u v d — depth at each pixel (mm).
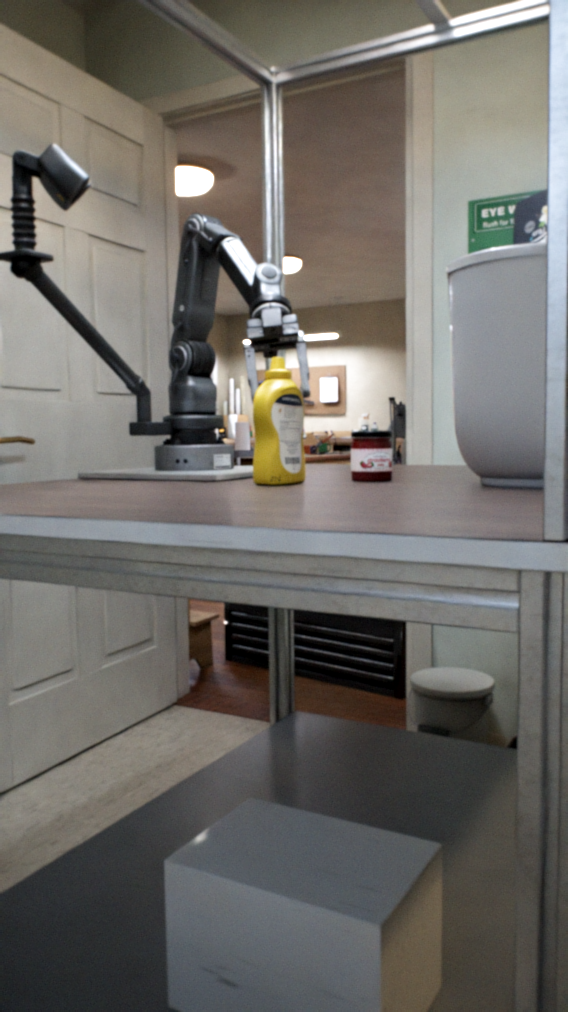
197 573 736
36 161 1149
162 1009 1029
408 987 955
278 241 2032
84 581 790
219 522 714
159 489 1166
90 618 2490
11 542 835
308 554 655
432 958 1029
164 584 742
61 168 1134
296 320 1301
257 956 957
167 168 2824
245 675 3268
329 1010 914
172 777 2300
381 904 914
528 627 583
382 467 1276
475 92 2255
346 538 637
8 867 1826
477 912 1229
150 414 1452
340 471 1647
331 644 3127
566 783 579
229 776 1734
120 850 1428
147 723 2736
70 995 1057
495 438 1078
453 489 1087
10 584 2206
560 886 587
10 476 2185
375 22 2375
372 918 888
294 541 660
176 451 1471
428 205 2330
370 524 683
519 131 2207
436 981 1046
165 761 2414
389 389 9245
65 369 2378
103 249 2506
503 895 1273
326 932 908
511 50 2200
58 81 2304
